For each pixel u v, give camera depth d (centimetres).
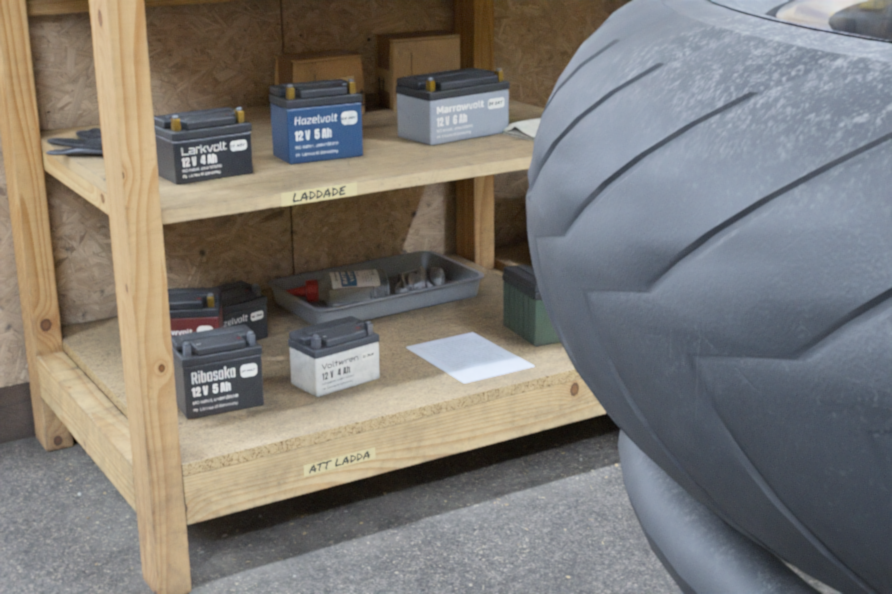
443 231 260.8
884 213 24.2
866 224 24.3
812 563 27.6
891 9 46.5
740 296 26.3
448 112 201.6
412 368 206.0
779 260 25.6
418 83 200.6
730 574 33.7
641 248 29.2
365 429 188.3
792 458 25.8
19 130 206.9
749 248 26.3
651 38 33.9
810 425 25.1
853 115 25.8
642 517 38.2
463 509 202.6
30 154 208.7
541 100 264.4
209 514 179.1
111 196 165.7
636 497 39.1
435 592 180.3
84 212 223.3
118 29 155.6
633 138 30.8
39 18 211.3
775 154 26.6
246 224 239.0
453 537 194.5
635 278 29.4
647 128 30.5
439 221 259.7
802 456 25.5
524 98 262.2
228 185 179.3
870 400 24.0
